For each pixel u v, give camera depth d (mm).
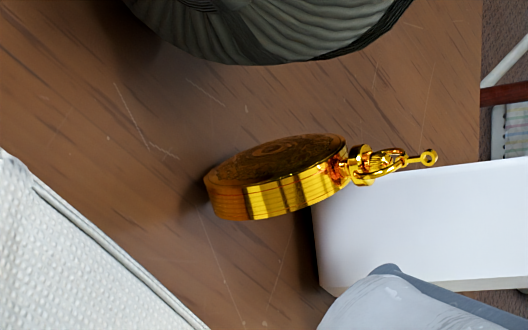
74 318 134
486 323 81
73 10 154
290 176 162
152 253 163
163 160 169
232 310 182
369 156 165
